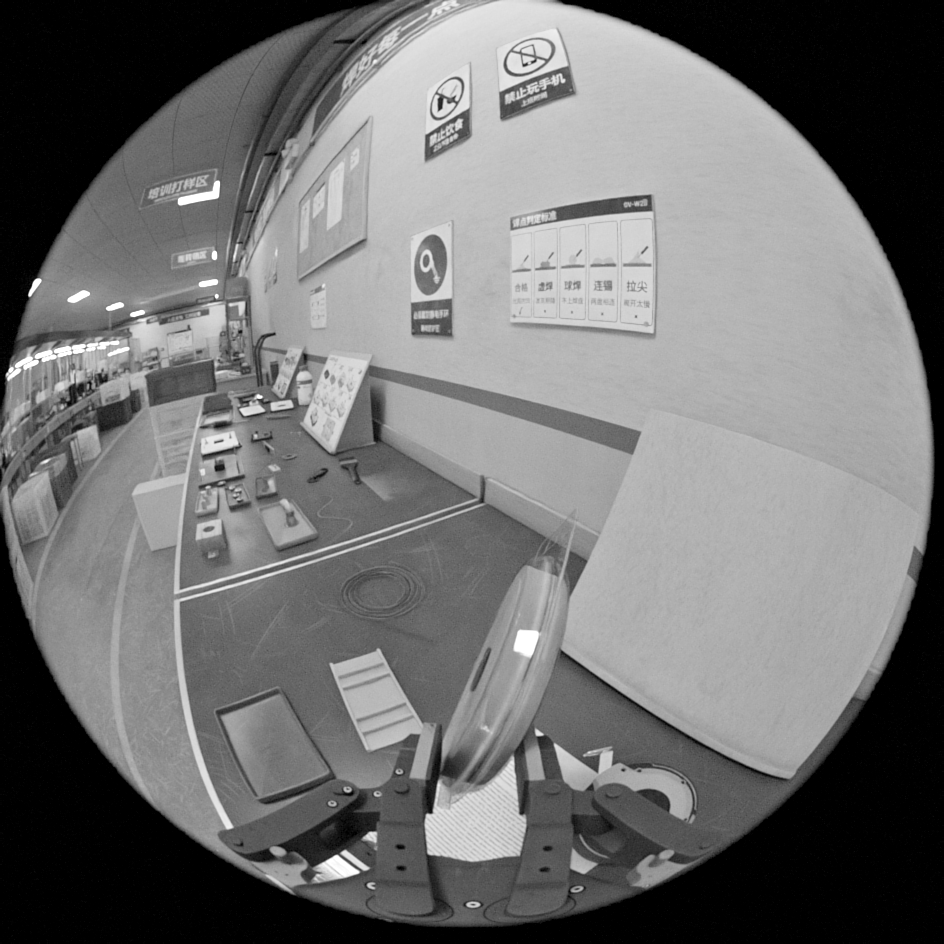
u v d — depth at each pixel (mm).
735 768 216
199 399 2426
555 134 465
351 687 385
